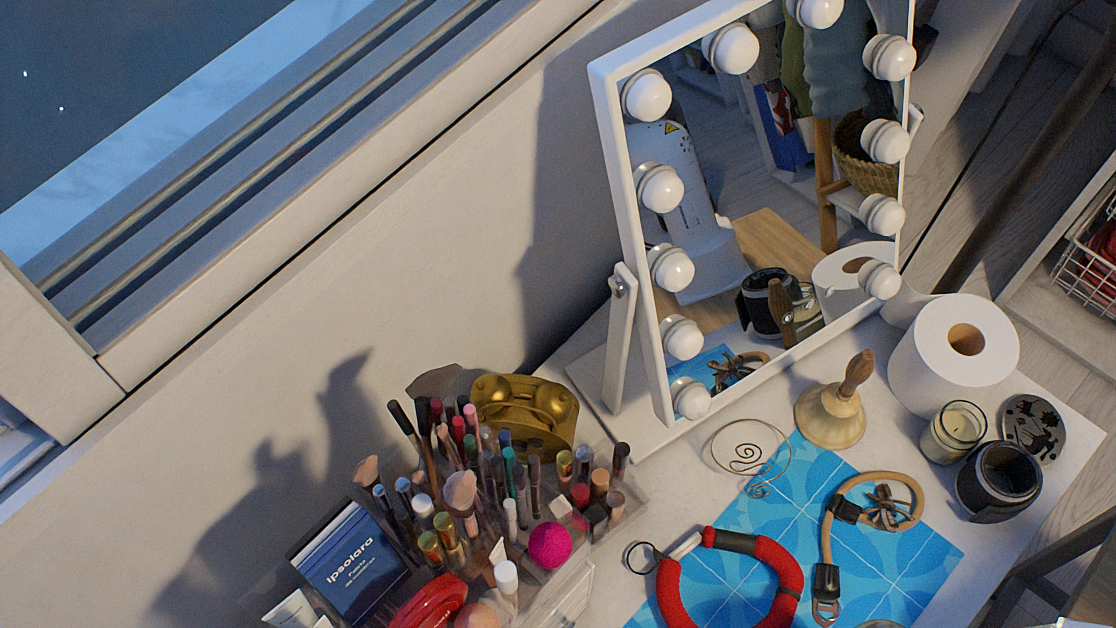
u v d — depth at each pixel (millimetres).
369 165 742
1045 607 1605
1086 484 1695
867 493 1120
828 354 1206
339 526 782
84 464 674
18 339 579
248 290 724
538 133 888
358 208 753
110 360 656
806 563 1094
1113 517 1239
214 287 691
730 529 1111
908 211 1941
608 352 1049
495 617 821
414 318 931
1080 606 1127
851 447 1153
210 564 928
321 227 745
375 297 848
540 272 1099
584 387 1175
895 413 1171
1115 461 1713
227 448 817
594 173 1041
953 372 1084
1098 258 1621
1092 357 1780
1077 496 1686
